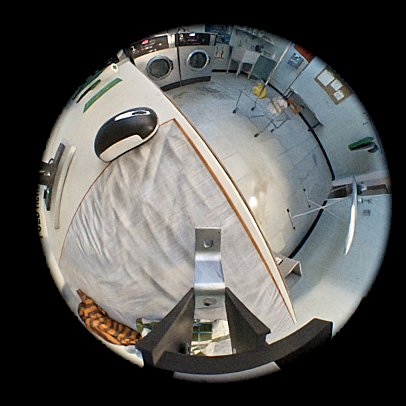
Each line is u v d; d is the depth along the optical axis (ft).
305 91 2.545
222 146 3.413
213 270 0.230
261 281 0.310
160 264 0.261
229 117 3.546
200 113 3.357
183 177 0.285
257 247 0.311
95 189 0.224
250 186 3.496
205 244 0.286
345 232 1.798
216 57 2.197
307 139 4.526
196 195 0.289
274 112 2.336
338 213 2.769
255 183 3.530
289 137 4.097
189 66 1.939
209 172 0.297
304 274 2.286
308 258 2.736
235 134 3.526
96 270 0.194
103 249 0.220
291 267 1.859
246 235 0.306
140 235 0.257
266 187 3.600
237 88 3.836
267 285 0.315
